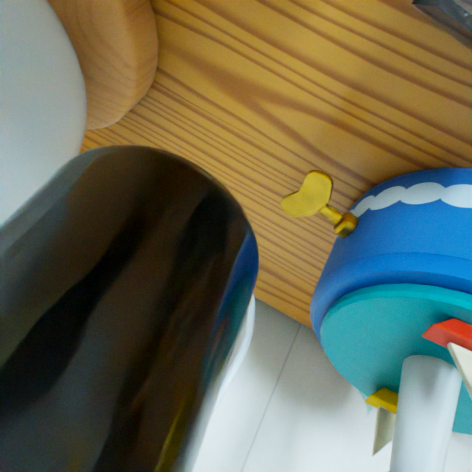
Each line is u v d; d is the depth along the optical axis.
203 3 0.202
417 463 0.166
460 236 0.173
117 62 0.207
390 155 0.215
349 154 0.223
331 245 0.271
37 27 0.162
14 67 0.152
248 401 0.317
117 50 0.204
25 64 0.155
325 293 0.202
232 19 0.202
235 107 0.232
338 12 0.182
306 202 0.212
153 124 0.263
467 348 0.167
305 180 0.204
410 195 0.199
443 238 0.174
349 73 0.196
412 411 0.178
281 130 0.230
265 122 0.230
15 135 0.156
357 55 0.190
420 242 0.176
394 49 0.183
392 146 0.211
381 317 0.186
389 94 0.196
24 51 0.155
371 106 0.202
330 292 0.200
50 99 0.165
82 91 0.188
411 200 0.196
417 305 0.173
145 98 0.253
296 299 0.323
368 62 0.190
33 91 0.158
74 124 0.181
